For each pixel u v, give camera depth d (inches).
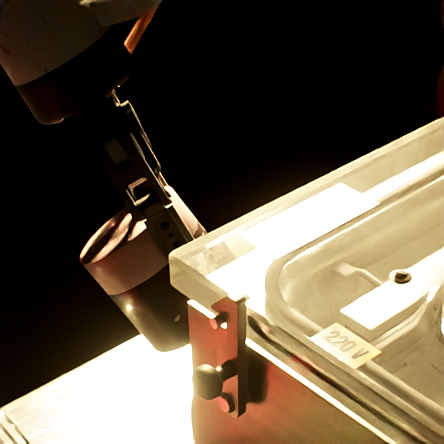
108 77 29.53
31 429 39.71
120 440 39.18
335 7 111.38
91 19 29.34
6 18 28.73
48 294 92.15
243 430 25.46
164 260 31.03
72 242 98.02
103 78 29.46
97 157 28.66
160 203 29.23
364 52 103.53
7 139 99.01
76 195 104.04
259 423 24.82
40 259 96.12
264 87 119.26
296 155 108.71
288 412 23.76
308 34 112.59
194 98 104.10
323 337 22.41
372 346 22.15
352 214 25.87
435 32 92.56
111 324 88.85
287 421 23.92
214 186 104.65
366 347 22.13
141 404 40.63
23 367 84.97
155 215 29.96
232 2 97.59
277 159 108.27
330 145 109.75
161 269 31.06
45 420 40.07
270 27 113.40
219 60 125.20
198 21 130.04
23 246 97.73
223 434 26.23
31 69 29.20
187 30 129.53
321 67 114.75
